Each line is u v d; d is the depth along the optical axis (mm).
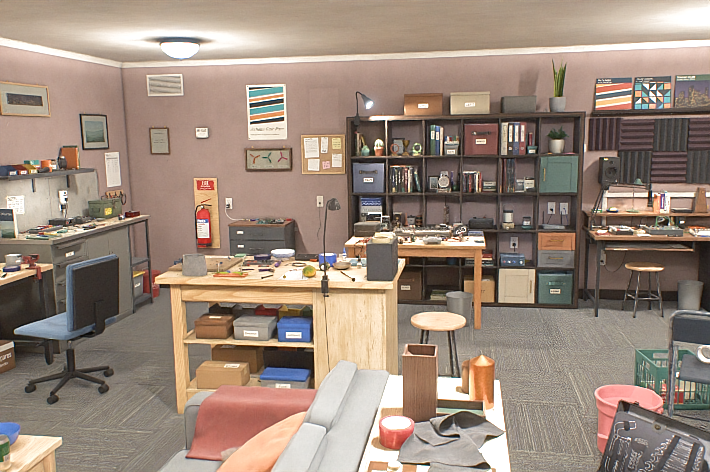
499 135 6097
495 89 6427
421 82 6534
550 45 6141
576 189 6040
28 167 5386
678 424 2925
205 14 4265
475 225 6312
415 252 5618
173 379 4597
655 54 6142
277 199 6977
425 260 6556
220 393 2758
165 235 7259
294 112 6797
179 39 5308
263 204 7012
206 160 7041
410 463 1540
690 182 6237
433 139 6238
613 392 3586
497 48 6277
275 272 3933
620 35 5590
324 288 3656
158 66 6958
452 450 1605
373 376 2450
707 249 6102
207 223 6991
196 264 3848
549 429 3742
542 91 6358
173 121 7033
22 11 4122
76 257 5405
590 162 6388
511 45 6077
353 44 5802
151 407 4133
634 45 6137
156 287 6923
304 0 3859
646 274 6468
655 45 6112
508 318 5945
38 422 3956
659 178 6280
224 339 3935
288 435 2154
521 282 6265
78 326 4159
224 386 2808
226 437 2645
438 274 6814
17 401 4277
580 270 6567
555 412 3964
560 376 4537
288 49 6077
